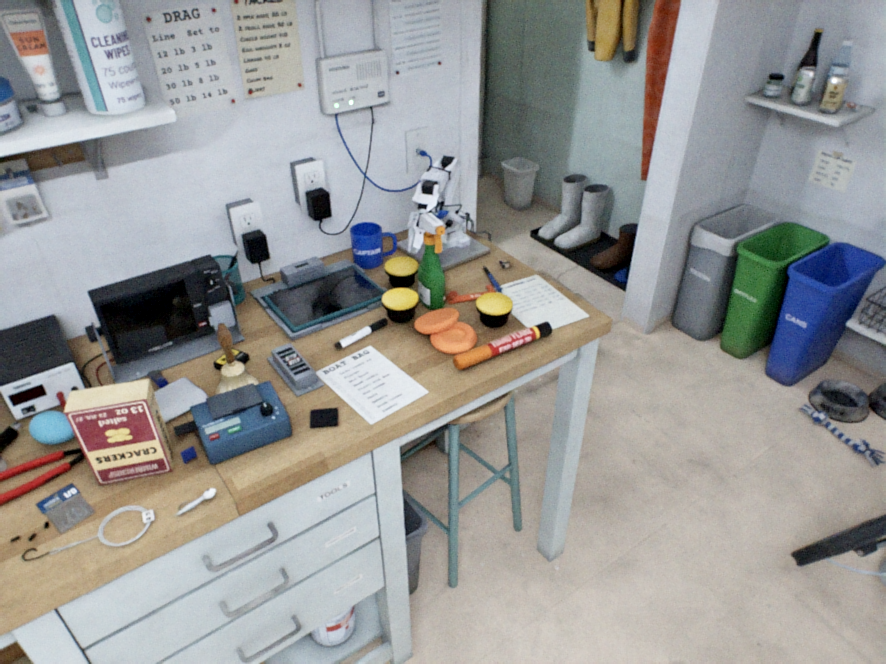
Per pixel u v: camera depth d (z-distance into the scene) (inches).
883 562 76.96
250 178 59.89
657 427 98.09
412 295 58.73
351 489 50.71
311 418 48.75
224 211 59.98
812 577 77.97
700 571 78.65
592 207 137.84
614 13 116.54
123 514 42.15
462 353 53.48
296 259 66.99
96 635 42.71
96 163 51.72
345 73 58.77
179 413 49.24
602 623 73.47
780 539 82.22
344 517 51.90
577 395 63.88
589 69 132.78
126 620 43.61
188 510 42.37
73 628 41.30
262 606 51.35
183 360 54.46
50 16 45.72
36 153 48.63
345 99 59.99
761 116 104.86
